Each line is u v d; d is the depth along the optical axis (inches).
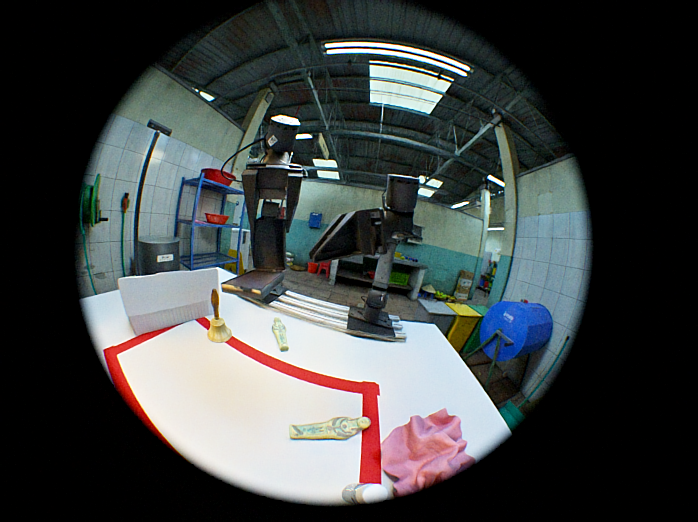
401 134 194.19
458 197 269.44
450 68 14.50
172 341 7.76
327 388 9.71
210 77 51.74
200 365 7.42
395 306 90.88
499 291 40.62
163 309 8.60
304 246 145.63
